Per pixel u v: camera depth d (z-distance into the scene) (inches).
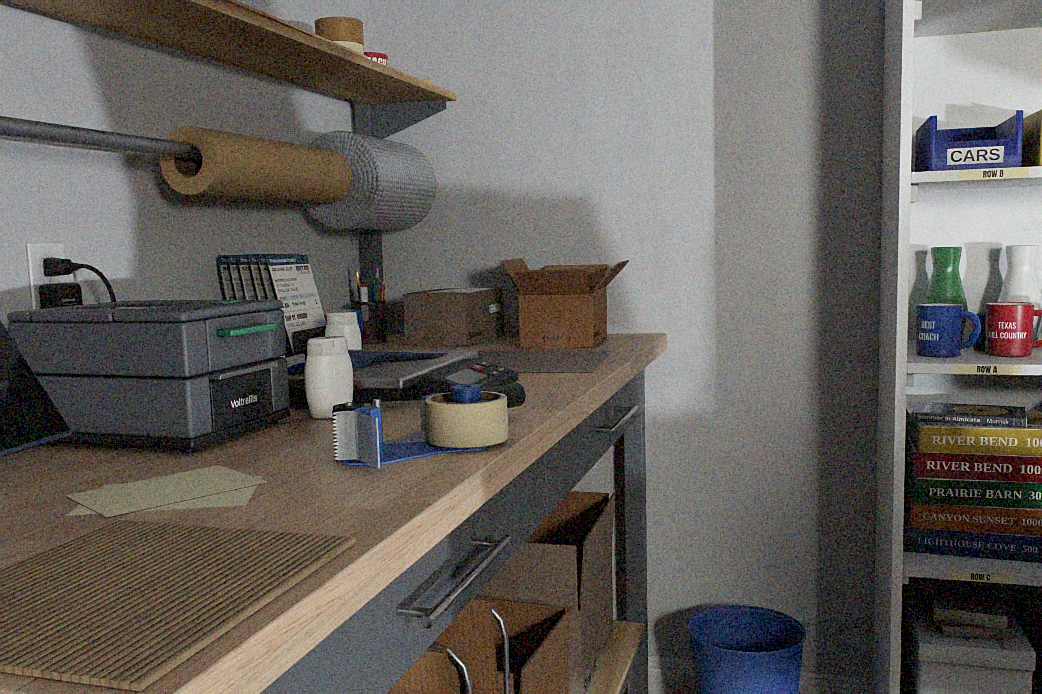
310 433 45.11
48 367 43.08
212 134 58.95
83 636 21.58
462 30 89.31
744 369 85.29
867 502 83.49
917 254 79.01
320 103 85.45
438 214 92.29
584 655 71.17
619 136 86.10
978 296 78.01
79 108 57.14
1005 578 65.64
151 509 32.62
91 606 23.39
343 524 30.27
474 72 89.46
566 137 87.58
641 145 85.61
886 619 71.59
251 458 40.12
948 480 68.74
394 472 36.96
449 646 47.51
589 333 76.87
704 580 88.77
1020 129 63.48
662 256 86.26
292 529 29.89
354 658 30.87
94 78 58.32
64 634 21.72
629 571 87.38
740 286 84.50
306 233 83.23
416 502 32.60
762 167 82.70
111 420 42.23
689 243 85.39
